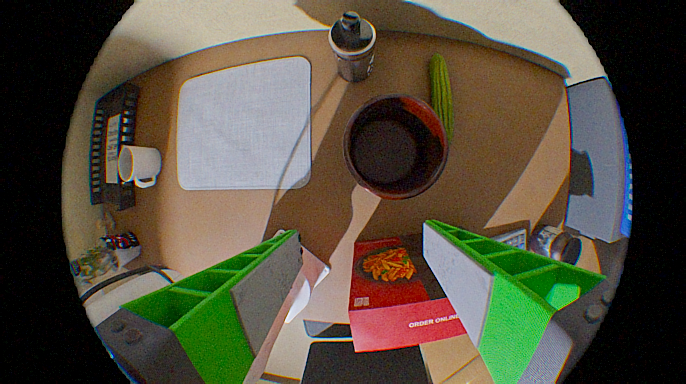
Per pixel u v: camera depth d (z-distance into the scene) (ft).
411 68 1.206
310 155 1.313
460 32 1.064
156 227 1.478
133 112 1.303
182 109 1.318
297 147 1.306
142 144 1.390
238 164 1.344
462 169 1.269
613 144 0.724
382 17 1.047
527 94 1.158
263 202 1.377
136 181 1.139
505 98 1.181
